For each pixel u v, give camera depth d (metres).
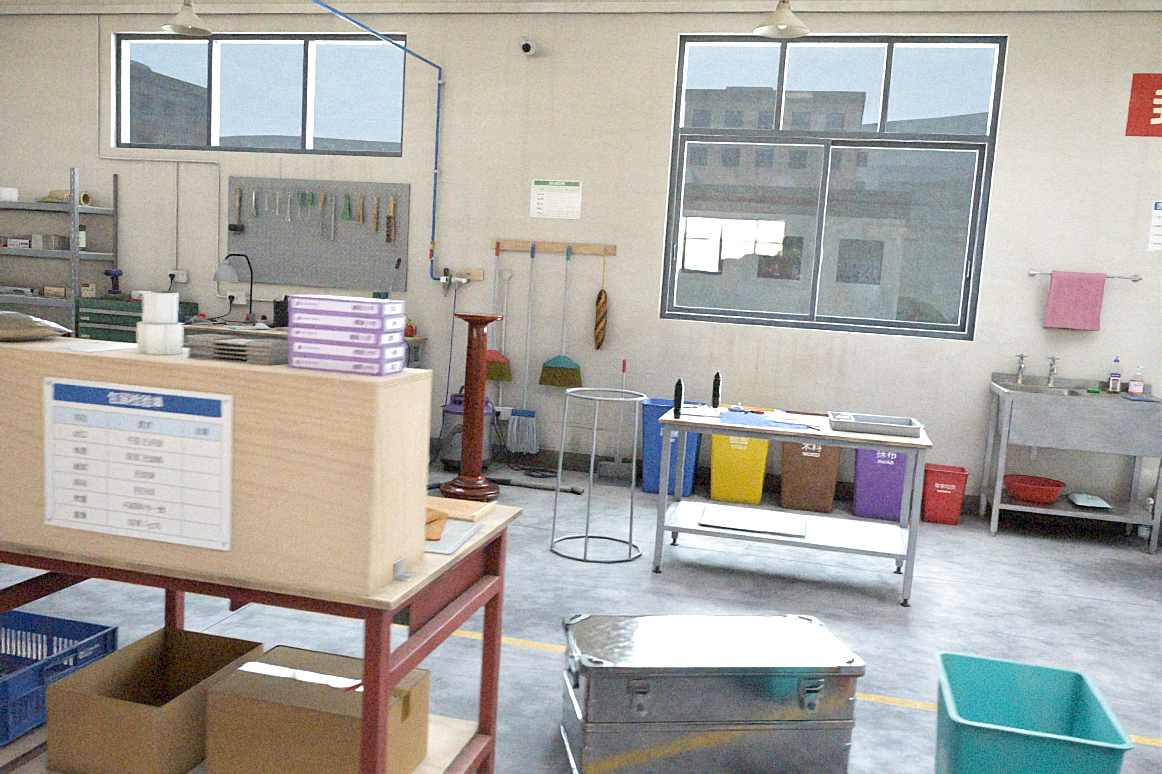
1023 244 6.136
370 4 6.976
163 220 7.622
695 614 4.207
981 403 6.298
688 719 2.770
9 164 7.914
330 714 2.191
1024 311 6.176
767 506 6.290
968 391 6.309
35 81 7.770
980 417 6.308
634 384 6.844
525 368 6.950
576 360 6.928
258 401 1.871
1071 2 5.890
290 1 7.165
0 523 2.053
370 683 1.907
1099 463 6.165
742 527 4.714
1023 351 6.203
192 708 2.323
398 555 1.977
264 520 1.896
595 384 6.913
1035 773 1.934
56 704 2.276
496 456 7.153
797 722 2.814
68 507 2.003
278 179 7.322
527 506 5.909
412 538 2.038
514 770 2.819
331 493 1.854
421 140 7.034
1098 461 6.165
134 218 7.684
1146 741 3.252
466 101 6.921
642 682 2.719
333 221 7.208
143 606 3.911
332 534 1.863
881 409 6.454
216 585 1.970
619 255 6.771
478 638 3.789
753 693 2.788
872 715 3.323
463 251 7.047
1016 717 2.279
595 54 6.662
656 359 6.787
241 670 2.384
